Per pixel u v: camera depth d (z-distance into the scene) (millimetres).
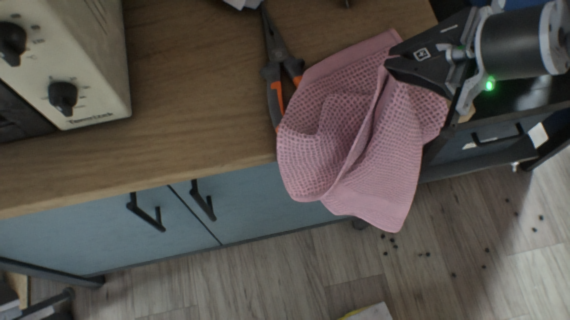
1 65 424
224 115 582
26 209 554
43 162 564
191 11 647
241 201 858
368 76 590
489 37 346
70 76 462
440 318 1271
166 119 582
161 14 647
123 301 1315
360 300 1296
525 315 1266
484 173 1430
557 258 1323
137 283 1333
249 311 1294
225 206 866
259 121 577
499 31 340
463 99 357
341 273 1327
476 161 1321
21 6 364
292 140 523
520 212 1379
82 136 577
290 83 597
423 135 567
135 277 1340
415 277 1316
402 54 435
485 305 1280
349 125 542
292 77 579
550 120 1289
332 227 1379
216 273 1337
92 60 454
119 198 700
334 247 1356
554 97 901
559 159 1440
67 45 418
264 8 631
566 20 337
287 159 548
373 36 612
